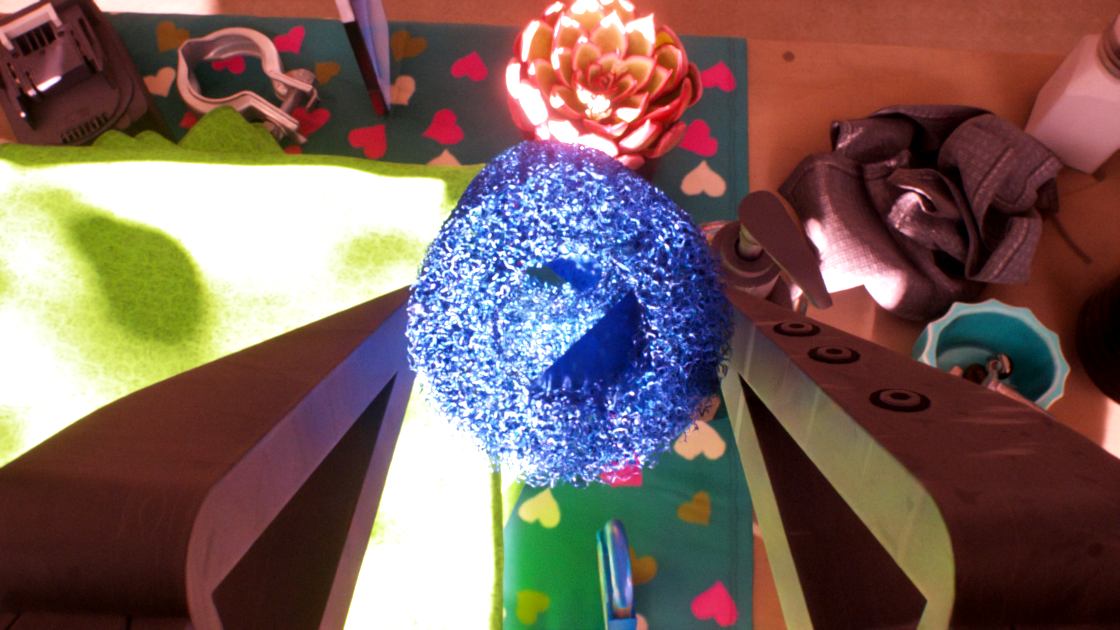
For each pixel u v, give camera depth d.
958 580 0.070
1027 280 0.464
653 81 0.456
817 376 0.100
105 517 0.072
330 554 0.111
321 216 0.418
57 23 0.515
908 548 0.078
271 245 0.417
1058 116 0.499
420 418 0.385
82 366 0.400
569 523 0.463
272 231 0.419
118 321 0.408
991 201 0.474
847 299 0.504
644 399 0.123
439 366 0.124
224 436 0.084
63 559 0.072
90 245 0.424
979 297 0.503
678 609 0.446
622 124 0.437
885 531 0.083
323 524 0.114
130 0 1.523
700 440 0.476
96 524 0.072
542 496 0.468
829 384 0.098
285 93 0.558
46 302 0.414
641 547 0.457
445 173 0.417
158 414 0.089
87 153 0.444
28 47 0.524
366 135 0.550
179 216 0.429
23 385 0.401
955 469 0.077
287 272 0.411
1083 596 0.070
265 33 0.578
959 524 0.071
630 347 0.132
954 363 0.481
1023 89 0.551
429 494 0.373
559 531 0.461
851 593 0.107
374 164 0.424
